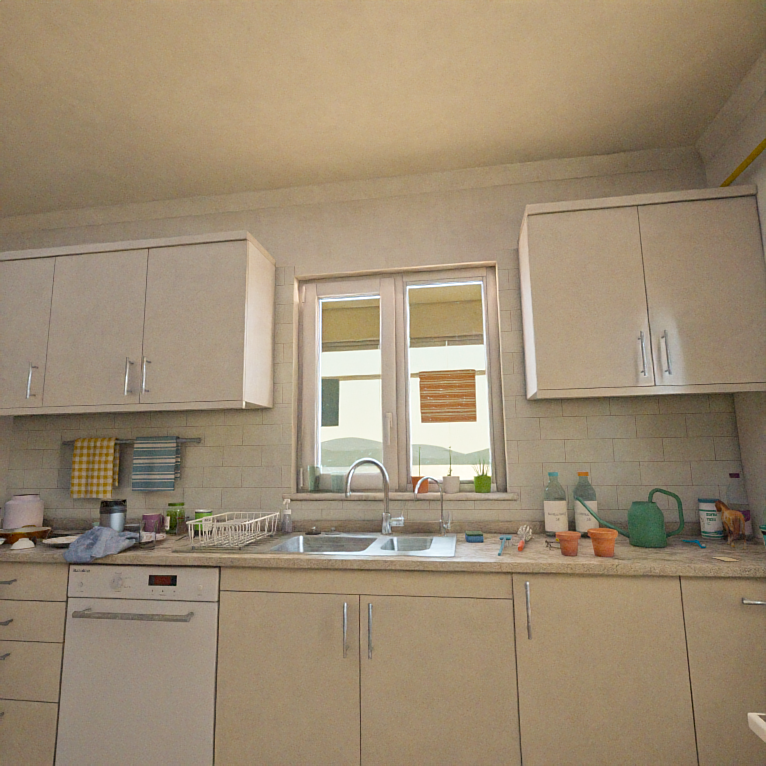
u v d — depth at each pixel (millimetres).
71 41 1634
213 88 1849
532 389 2036
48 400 2249
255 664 1681
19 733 1778
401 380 2413
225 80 1811
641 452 2125
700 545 1765
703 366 1829
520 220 2369
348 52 1694
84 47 1658
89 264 2321
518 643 1561
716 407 2104
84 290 2305
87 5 1506
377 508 2268
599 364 1889
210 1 1499
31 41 1632
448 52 1700
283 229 2563
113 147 2188
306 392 2463
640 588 1529
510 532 2149
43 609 1833
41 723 1770
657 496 2090
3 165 2309
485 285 2418
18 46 1650
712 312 1852
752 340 1816
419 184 2453
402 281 2489
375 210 2497
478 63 1750
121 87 1838
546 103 1954
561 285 1956
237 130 2087
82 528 2472
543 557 1635
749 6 1542
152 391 2172
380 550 1787
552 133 2136
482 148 2233
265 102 1926
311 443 2420
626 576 1541
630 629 1517
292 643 1672
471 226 2404
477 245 2385
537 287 1970
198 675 1705
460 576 1618
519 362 2263
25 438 2615
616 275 1928
